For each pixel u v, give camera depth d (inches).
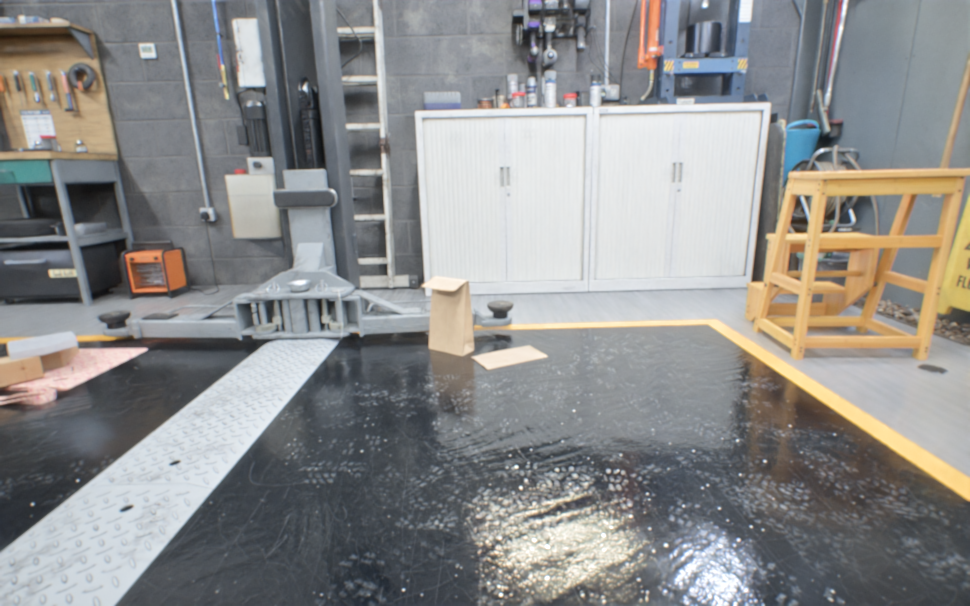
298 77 97.10
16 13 120.64
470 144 111.63
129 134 127.97
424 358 79.49
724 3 121.96
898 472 47.27
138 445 55.24
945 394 62.85
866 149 108.92
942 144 90.91
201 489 46.85
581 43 117.93
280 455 52.74
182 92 125.54
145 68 124.06
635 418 58.72
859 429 55.08
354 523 42.15
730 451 51.44
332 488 46.95
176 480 47.51
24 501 46.15
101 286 123.98
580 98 127.07
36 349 72.92
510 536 40.20
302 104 92.26
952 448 51.00
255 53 88.62
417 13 121.68
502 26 122.64
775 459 49.85
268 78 88.96
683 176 114.00
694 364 74.39
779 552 37.86
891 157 102.32
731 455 50.72
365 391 67.87
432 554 38.50
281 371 73.60
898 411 58.85
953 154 88.84
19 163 109.24
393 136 128.90
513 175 113.44
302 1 93.76
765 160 112.87
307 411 62.49
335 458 51.93
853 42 111.90
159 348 87.31
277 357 79.38
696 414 59.32
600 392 65.81
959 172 66.51
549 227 116.59
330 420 60.04
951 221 68.66
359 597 34.74
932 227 93.38
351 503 44.73
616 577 35.91
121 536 40.20
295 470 49.98
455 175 113.32
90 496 45.41
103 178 123.71
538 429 56.76
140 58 123.53
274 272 137.55
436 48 123.74
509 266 118.64
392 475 48.75
